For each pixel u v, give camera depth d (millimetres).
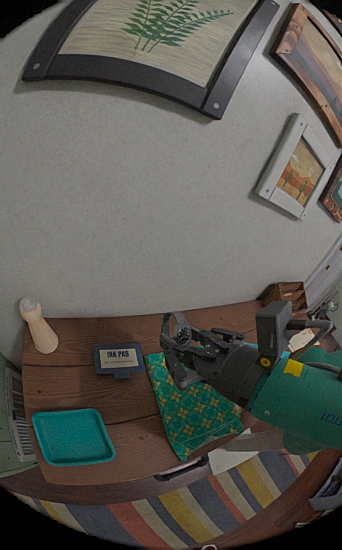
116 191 247
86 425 206
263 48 120
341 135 276
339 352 194
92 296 371
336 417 69
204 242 394
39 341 261
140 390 319
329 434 63
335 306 2235
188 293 507
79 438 176
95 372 311
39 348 272
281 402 112
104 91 138
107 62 99
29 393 195
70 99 126
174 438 239
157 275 407
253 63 147
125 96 154
